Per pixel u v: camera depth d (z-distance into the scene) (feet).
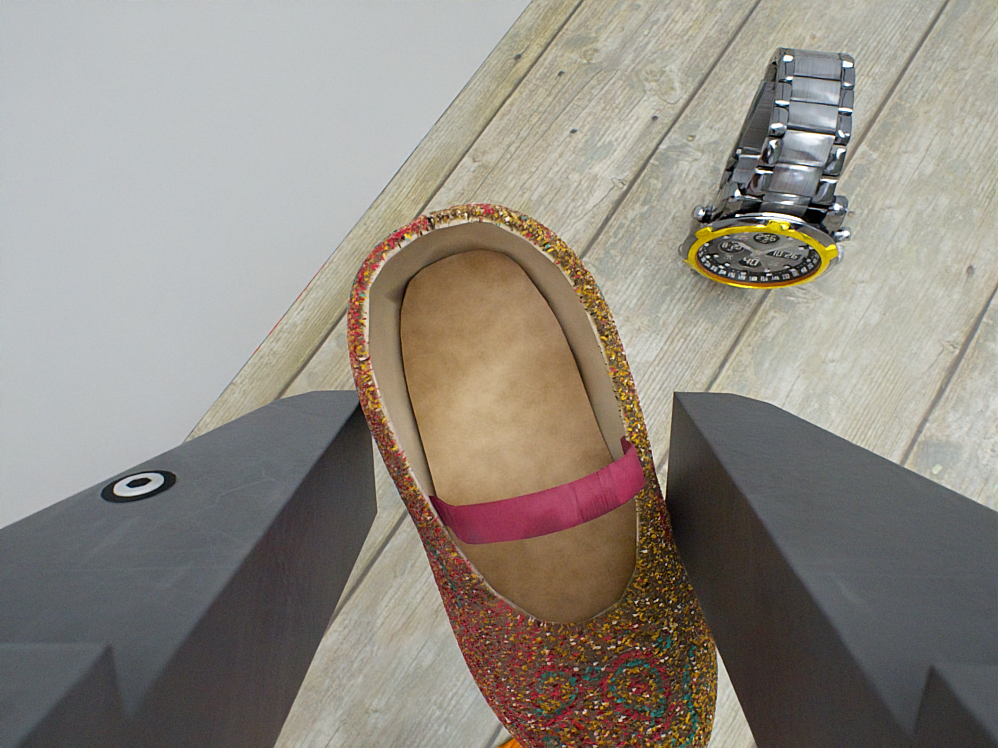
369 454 0.372
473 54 0.934
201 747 0.181
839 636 0.171
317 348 0.861
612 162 0.900
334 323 0.869
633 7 0.975
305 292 0.887
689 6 0.966
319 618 0.283
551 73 0.955
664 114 0.915
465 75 0.946
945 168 0.848
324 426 0.317
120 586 0.195
